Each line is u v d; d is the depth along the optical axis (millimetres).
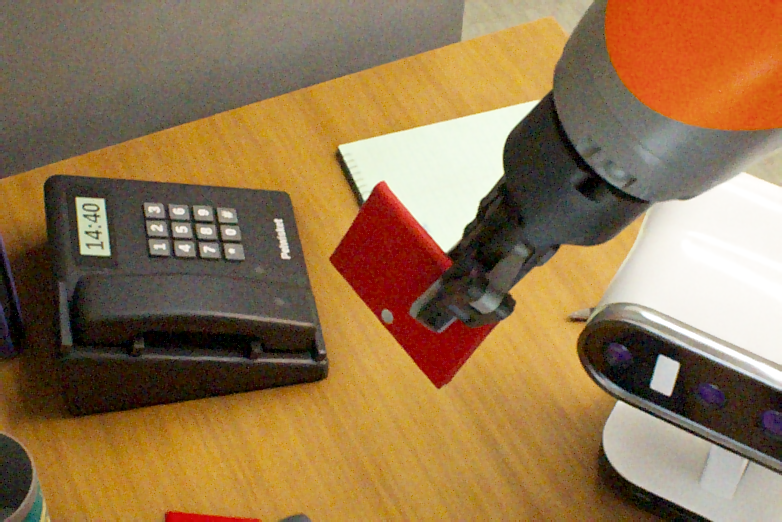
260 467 1023
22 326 1079
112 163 1221
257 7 1262
